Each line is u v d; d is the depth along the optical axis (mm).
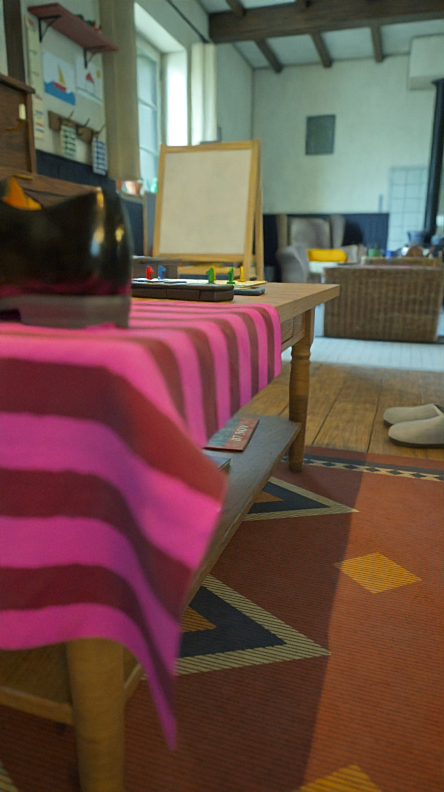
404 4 4510
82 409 301
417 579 835
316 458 1340
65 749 539
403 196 6226
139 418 275
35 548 334
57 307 384
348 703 599
